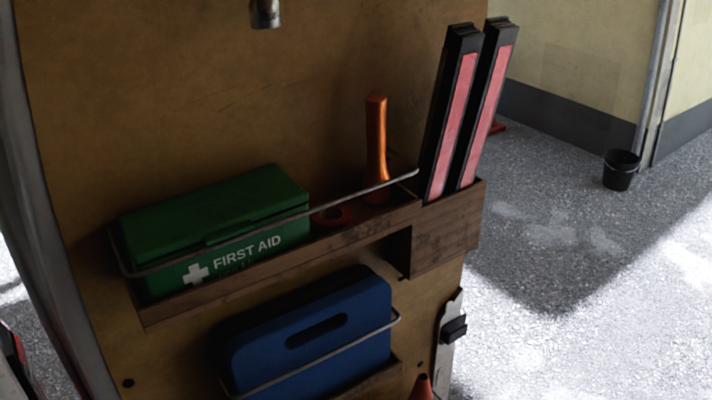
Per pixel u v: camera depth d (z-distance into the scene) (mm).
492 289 2916
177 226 590
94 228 611
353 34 698
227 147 669
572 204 3700
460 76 686
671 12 3444
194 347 785
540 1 4377
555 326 2638
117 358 712
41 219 571
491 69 716
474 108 767
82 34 508
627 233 3359
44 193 560
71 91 527
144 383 760
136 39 544
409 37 752
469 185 881
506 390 2290
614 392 2228
